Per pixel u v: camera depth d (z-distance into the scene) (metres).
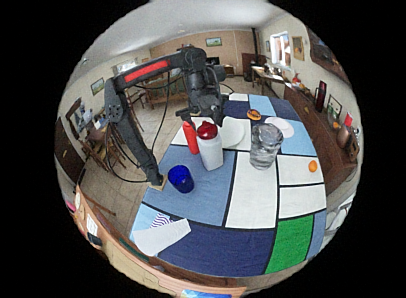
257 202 0.374
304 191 0.341
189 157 0.575
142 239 0.280
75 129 1.360
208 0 0.490
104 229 0.270
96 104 2.153
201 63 0.251
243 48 3.458
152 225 0.338
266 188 0.407
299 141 0.543
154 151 1.784
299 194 0.341
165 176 0.496
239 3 0.516
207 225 0.341
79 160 1.581
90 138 1.154
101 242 0.171
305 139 0.544
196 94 0.316
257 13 0.819
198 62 0.245
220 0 0.480
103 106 2.517
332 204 0.422
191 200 0.419
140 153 0.335
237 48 3.532
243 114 0.782
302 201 0.313
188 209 0.393
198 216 0.370
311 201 0.292
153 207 0.400
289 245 0.195
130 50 2.486
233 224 0.331
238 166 0.504
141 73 0.202
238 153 0.554
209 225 0.340
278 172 0.444
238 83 3.701
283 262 0.140
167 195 0.441
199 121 0.779
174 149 0.626
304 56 0.792
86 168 1.684
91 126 1.581
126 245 0.429
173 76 2.269
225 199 0.407
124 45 1.568
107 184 1.354
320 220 0.198
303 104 0.850
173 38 3.399
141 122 2.588
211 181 0.471
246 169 0.487
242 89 3.214
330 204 0.465
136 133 0.301
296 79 1.239
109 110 0.193
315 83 0.824
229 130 0.664
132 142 0.298
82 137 1.736
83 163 1.758
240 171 0.485
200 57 0.237
